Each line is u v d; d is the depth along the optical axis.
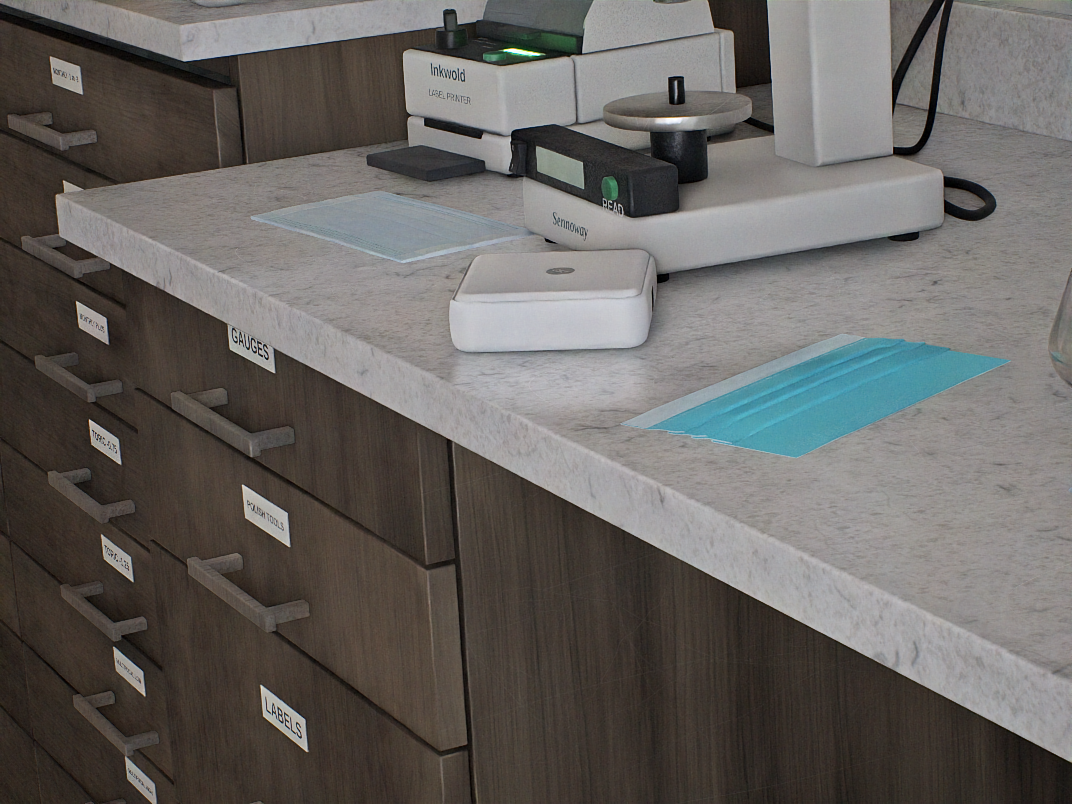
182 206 1.738
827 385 1.252
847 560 1.037
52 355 2.282
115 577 2.240
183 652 1.864
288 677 1.690
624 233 1.458
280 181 1.797
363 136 1.902
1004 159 1.734
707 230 1.463
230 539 1.738
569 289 1.344
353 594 1.570
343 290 1.497
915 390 1.247
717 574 1.108
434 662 1.486
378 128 1.907
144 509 2.139
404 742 1.542
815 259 1.504
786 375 1.272
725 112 1.496
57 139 2.058
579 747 1.543
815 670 1.613
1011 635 0.954
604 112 1.522
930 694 1.660
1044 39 1.778
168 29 1.838
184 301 1.615
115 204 1.756
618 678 1.545
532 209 1.564
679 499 1.125
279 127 1.870
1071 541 1.043
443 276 1.515
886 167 1.537
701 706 1.578
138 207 1.742
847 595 1.024
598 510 1.191
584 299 1.336
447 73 1.780
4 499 2.499
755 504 1.107
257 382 1.644
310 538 1.613
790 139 1.569
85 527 2.289
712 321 1.389
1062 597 0.987
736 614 1.576
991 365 1.280
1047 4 1.800
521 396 1.277
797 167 1.551
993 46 1.827
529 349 1.347
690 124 1.489
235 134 1.857
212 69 1.890
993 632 0.958
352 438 1.528
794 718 1.613
